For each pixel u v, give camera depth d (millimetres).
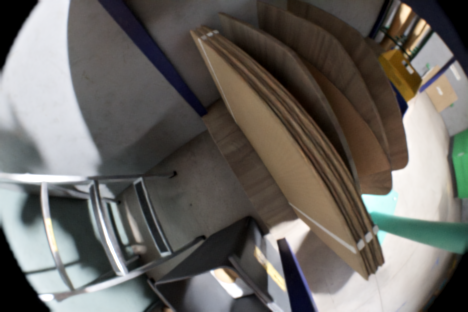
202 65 428
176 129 662
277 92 147
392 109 200
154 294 531
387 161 187
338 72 213
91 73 199
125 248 654
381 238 456
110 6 89
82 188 481
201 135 826
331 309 369
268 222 472
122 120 407
